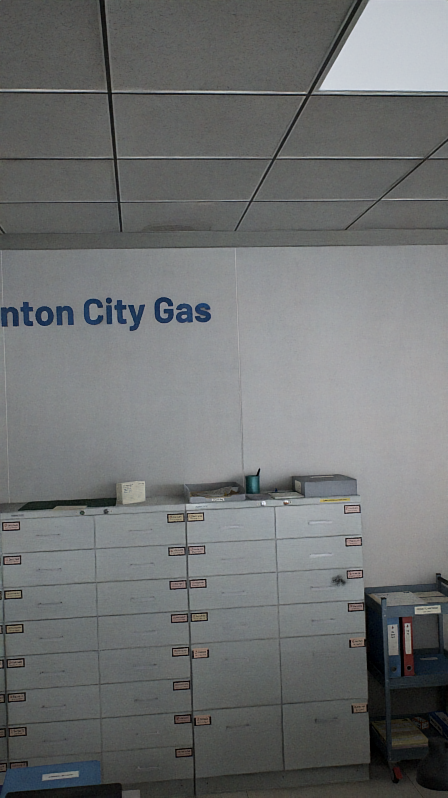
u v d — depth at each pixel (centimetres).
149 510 366.8
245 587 371.1
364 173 320.4
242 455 413.8
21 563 360.1
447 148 292.2
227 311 413.8
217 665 369.0
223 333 413.4
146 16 187.0
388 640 382.2
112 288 407.5
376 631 397.5
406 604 386.4
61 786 187.4
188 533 368.6
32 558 360.7
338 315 420.3
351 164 307.8
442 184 340.6
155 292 409.9
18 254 402.6
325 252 420.1
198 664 368.1
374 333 422.3
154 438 408.6
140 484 383.8
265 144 280.7
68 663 361.6
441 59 216.4
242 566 371.1
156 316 408.1
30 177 310.0
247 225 404.2
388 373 422.7
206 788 370.6
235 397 413.5
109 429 406.1
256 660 371.1
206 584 368.8
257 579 371.8
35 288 403.3
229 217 385.9
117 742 363.4
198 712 367.7
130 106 241.7
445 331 426.6
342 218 396.2
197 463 410.8
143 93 230.8
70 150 279.9
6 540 359.5
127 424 407.2
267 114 252.1
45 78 219.5
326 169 313.2
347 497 377.2
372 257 422.9
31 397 402.1
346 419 419.8
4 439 400.3
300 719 372.8
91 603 363.2
